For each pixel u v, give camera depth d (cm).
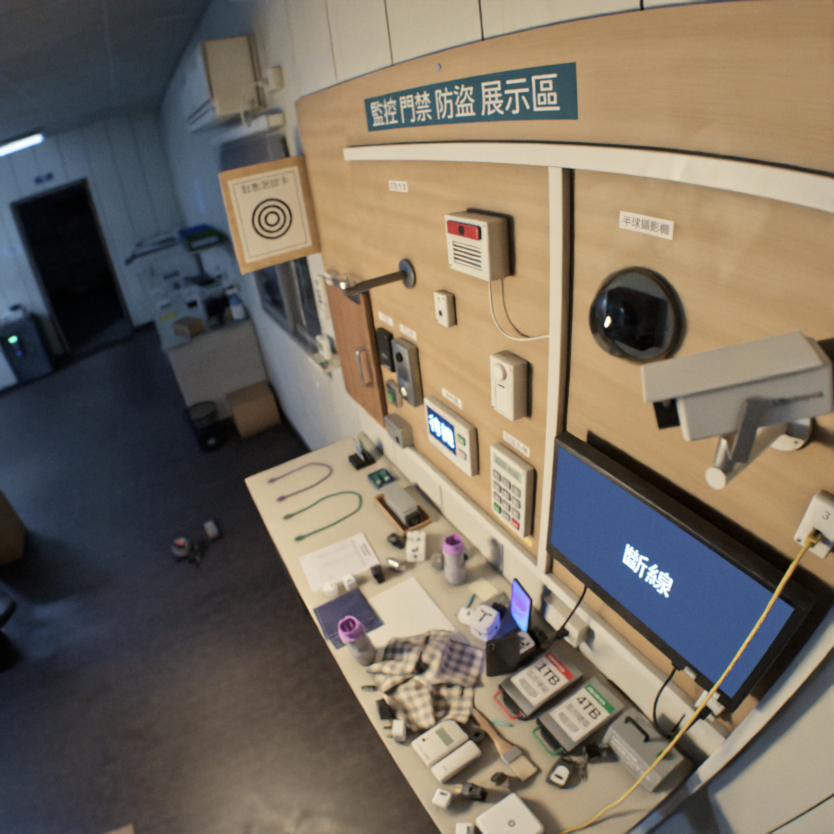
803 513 47.8
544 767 88.0
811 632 49.9
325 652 205.0
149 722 176.7
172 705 184.1
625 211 56.1
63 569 255.9
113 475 333.7
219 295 368.0
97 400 444.1
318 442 291.0
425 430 136.6
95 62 223.6
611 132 52.6
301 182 143.7
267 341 323.5
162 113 479.3
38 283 509.2
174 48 249.6
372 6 85.5
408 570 138.5
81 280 866.0
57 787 147.6
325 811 146.4
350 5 91.8
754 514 54.3
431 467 139.1
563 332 73.3
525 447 96.2
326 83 116.5
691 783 77.9
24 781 147.5
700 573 58.0
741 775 70.8
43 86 232.3
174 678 195.7
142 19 177.1
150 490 314.7
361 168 112.0
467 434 110.5
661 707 88.1
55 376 517.2
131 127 490.2
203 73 147.9
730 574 53.4
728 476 40.6
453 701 103.7
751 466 52.8
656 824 94.5
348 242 135.5
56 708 179.4
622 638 87.6
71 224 780.6
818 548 45.0
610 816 76.9
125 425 394.5
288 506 166.5
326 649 206.3
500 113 66.9
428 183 90.8
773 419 34.7
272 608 227.5
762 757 65.2
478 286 90.1
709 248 48.1
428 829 138.9
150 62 267.8
